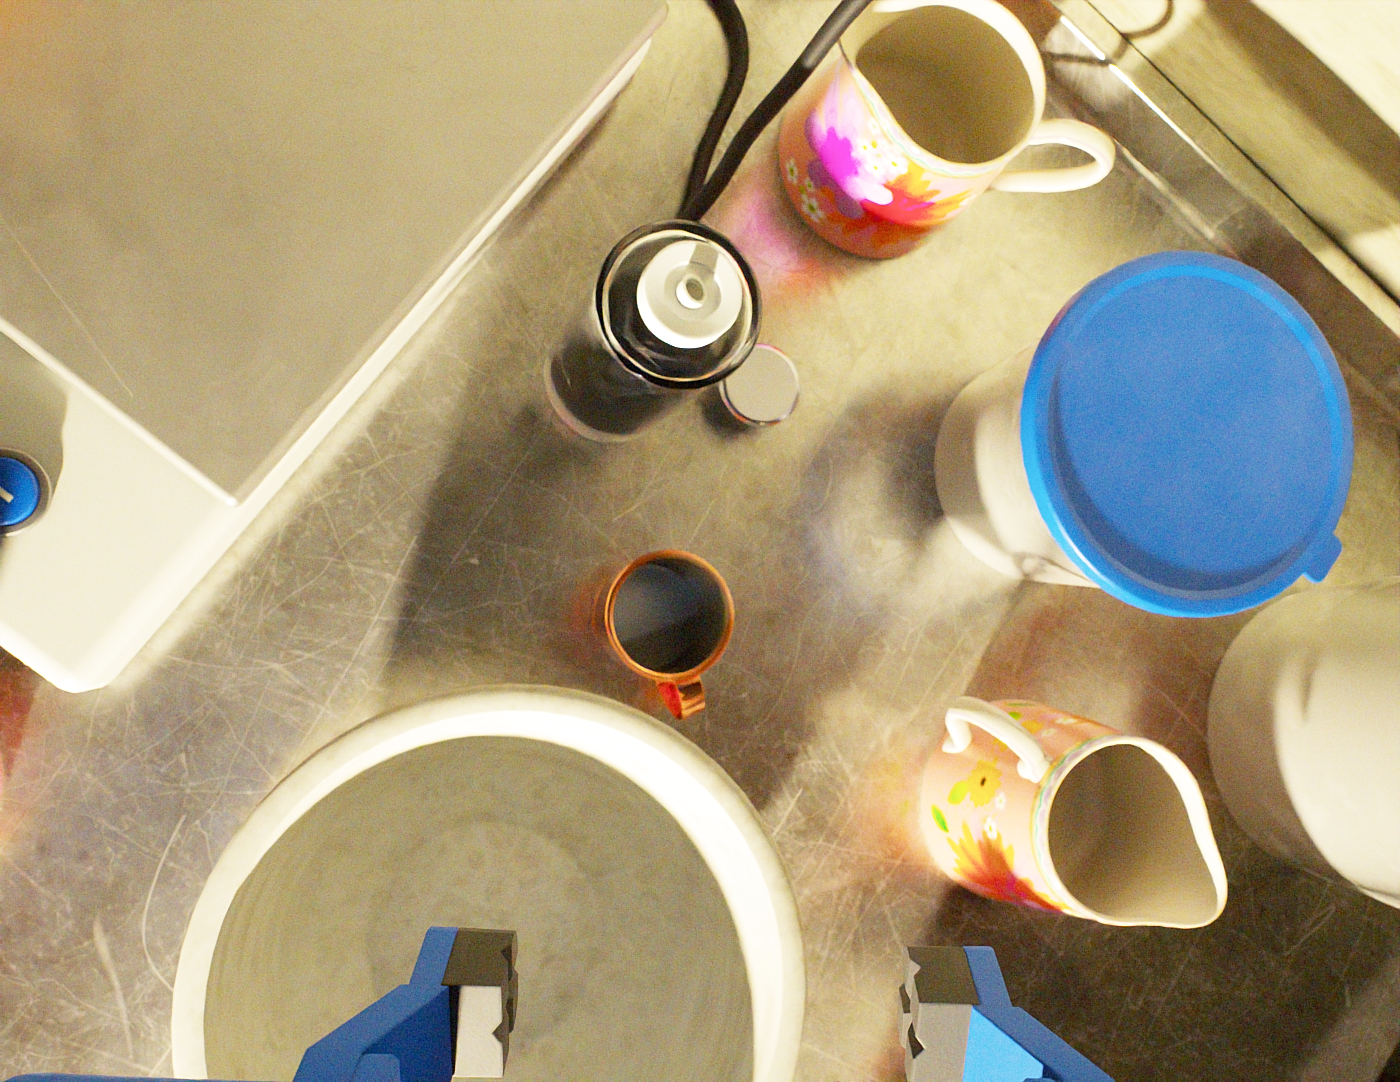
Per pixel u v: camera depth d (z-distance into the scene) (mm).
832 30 407
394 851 503
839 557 562
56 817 481
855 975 553
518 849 519
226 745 497
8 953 474
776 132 566
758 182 563
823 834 553
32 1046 475
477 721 451
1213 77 554
